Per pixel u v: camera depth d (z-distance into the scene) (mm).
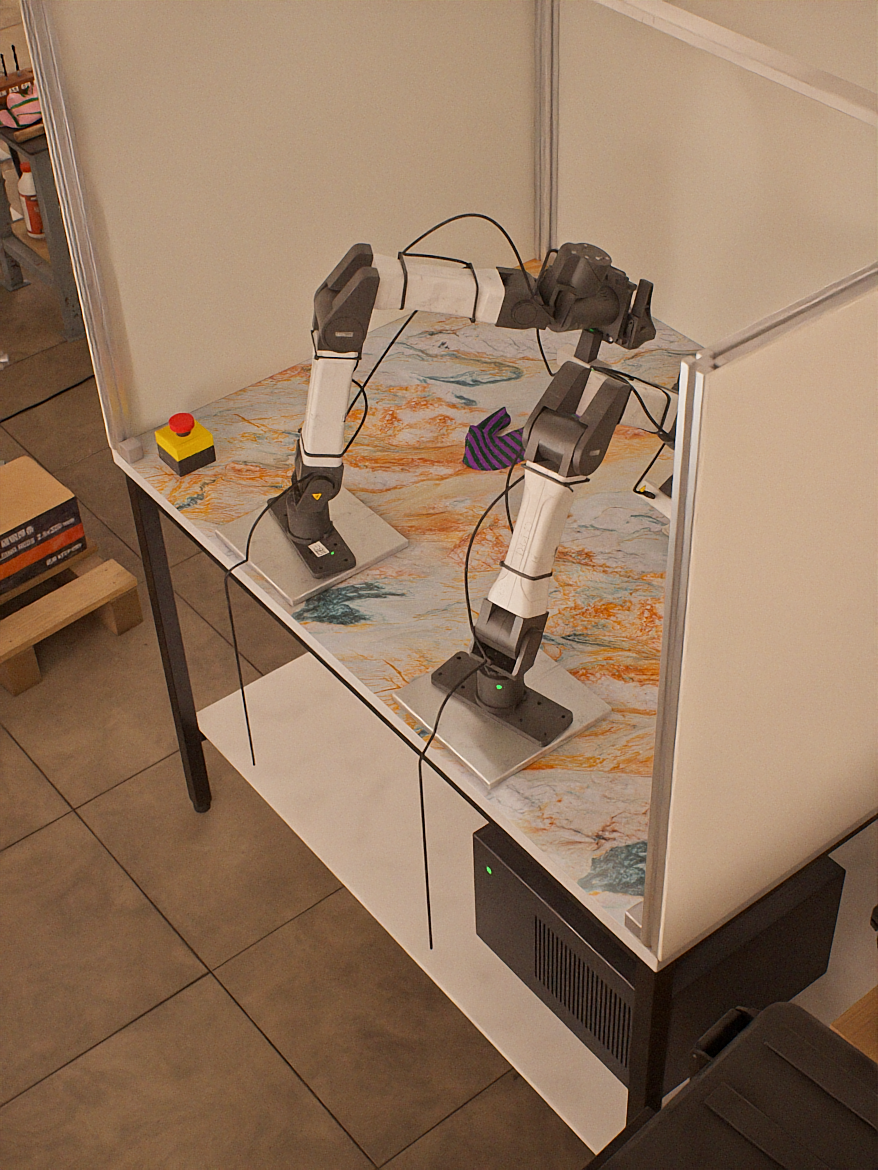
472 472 2671
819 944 2627
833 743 1949
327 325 2263
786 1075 1674
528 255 3138
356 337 2283
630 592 2445
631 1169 1605
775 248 2661
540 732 2211
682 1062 2526
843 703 1911
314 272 2834
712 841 1884
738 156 2639
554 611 2420
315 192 2747
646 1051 2121
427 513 2598
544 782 2177
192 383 2792
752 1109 1643
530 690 2270
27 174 4576
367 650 2374
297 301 2843
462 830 2958
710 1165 1605
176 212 2597
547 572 2174
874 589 1815
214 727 3167
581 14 2794
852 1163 1601
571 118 2933
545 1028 2650
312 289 2850
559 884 2117
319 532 2512
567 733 2222
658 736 1747
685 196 2780
